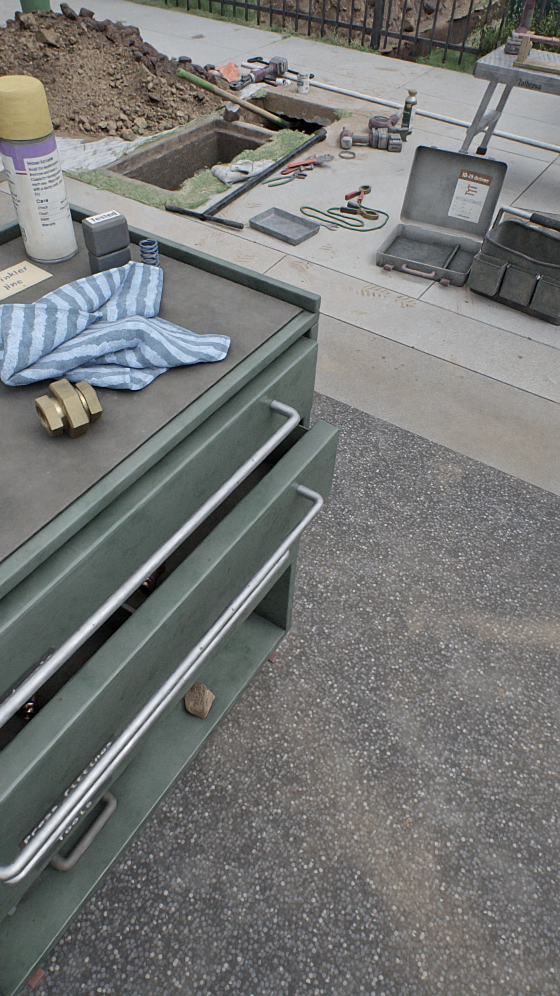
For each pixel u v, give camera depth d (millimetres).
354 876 1192
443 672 1473
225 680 1274
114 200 2999
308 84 4091
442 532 1750
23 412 661
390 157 3463
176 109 3727
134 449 632
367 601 1594
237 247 2744
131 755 882
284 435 742
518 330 2394
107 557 614
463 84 4365
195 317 788
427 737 1371
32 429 644
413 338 2352
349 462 1918
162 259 879
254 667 1295
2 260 862
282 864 1201
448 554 1701
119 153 3360
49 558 578
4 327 658
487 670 1481
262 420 774
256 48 4771
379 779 1310
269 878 1185
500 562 1689
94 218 782
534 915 1161
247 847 1218
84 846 1034
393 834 1242
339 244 2790
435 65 4660
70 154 3363
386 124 3622
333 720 1389
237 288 836
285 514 852
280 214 2928
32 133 747
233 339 760
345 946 1120
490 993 1083
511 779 1319
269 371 772
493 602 1605
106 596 643
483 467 1924
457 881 1192
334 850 1220
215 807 1263
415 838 1239
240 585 824
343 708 1407
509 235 2558
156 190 3067
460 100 4139
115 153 3393
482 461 1941
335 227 2893
